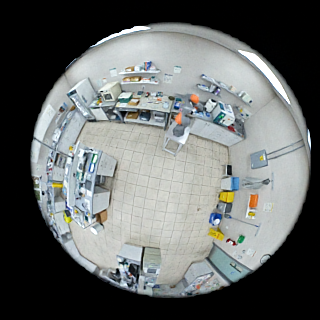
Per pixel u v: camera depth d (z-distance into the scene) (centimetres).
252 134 170.3
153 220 193.6
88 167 118.6
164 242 176.9
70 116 129.9
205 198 229.5
